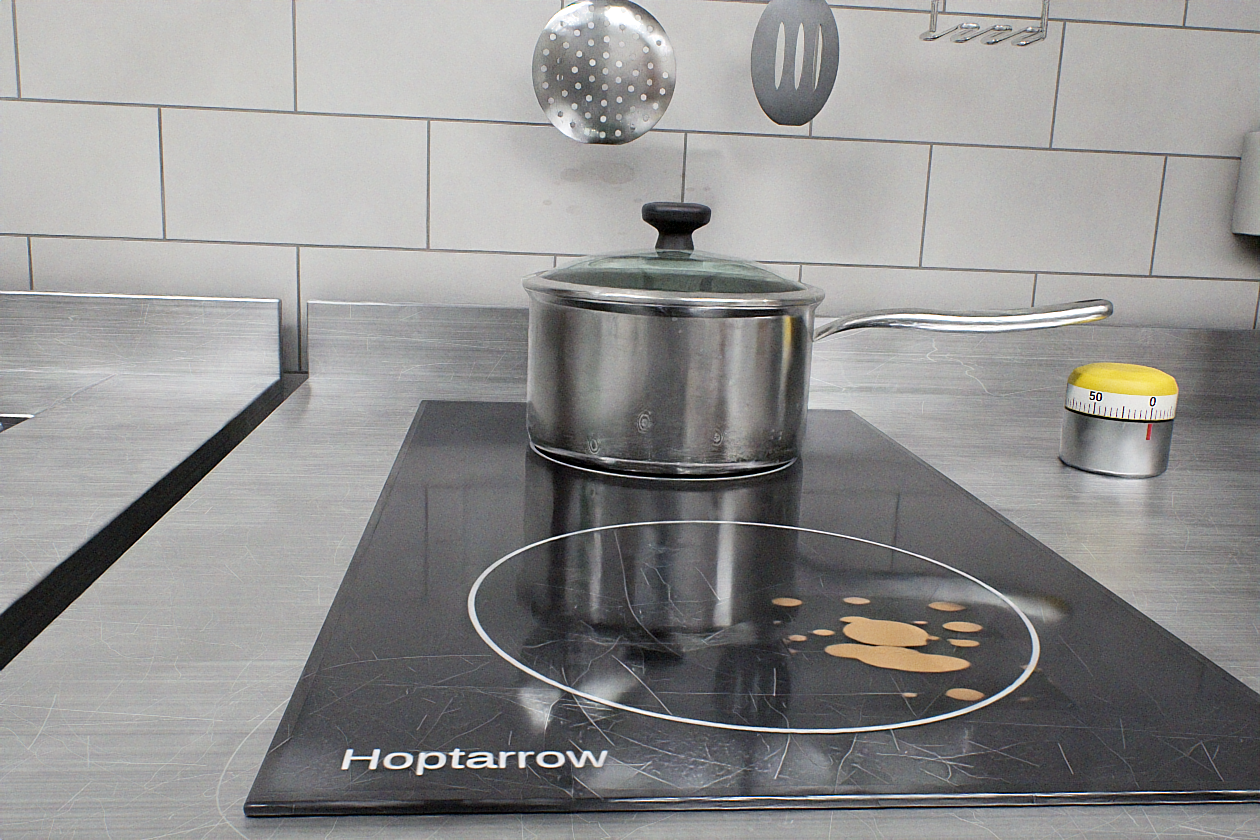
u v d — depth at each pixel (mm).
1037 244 944
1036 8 904
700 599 435
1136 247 952
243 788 296
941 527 544
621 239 910
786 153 908
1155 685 375
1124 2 910
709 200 910
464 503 549
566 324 623
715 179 907
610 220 906
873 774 310
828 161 913
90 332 862
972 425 811
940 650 396
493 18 866
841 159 914
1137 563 515
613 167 898
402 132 877
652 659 378
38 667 362
